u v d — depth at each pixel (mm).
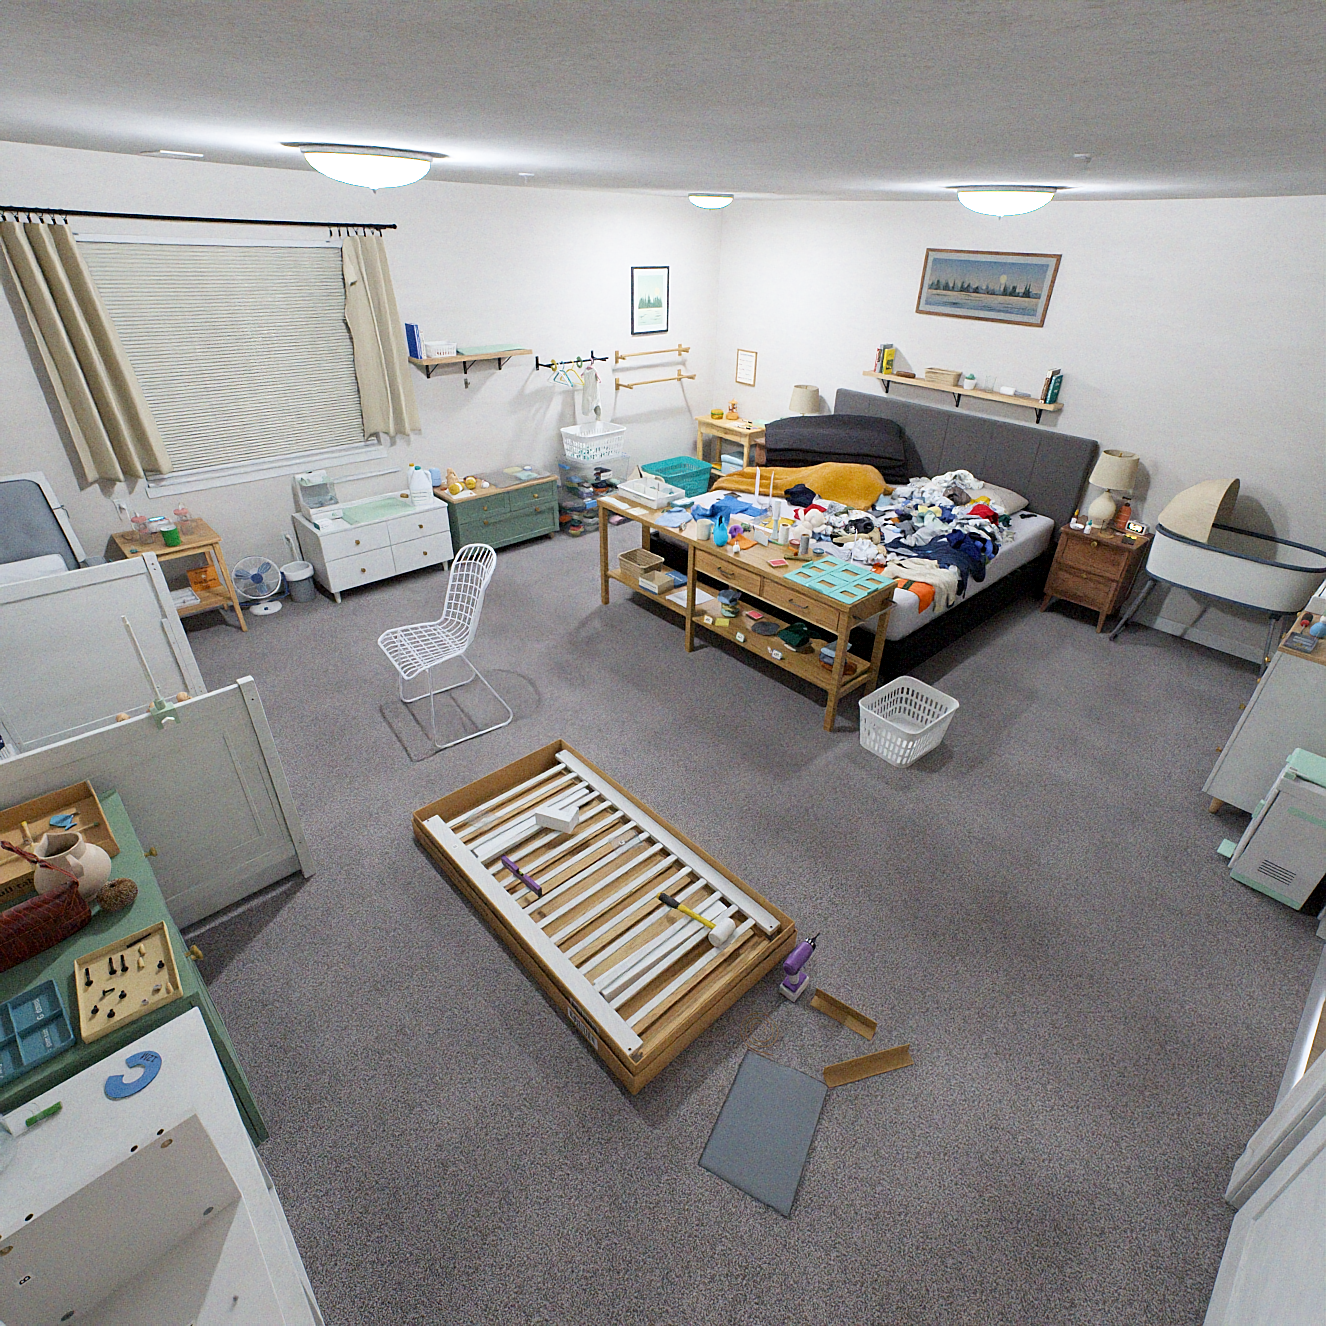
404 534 4914
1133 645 4661
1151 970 2603
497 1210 1922
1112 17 689
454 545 5357
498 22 763
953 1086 2229
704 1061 2272
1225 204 3941
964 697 4083
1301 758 2794
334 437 4865
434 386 5142
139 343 3975
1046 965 2605
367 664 4195
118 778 2245
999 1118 2155
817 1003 2448
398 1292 1780
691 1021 2274
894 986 2515
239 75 1173
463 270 4964
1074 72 916
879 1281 1821
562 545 5784
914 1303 1789
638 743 3641
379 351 4647
